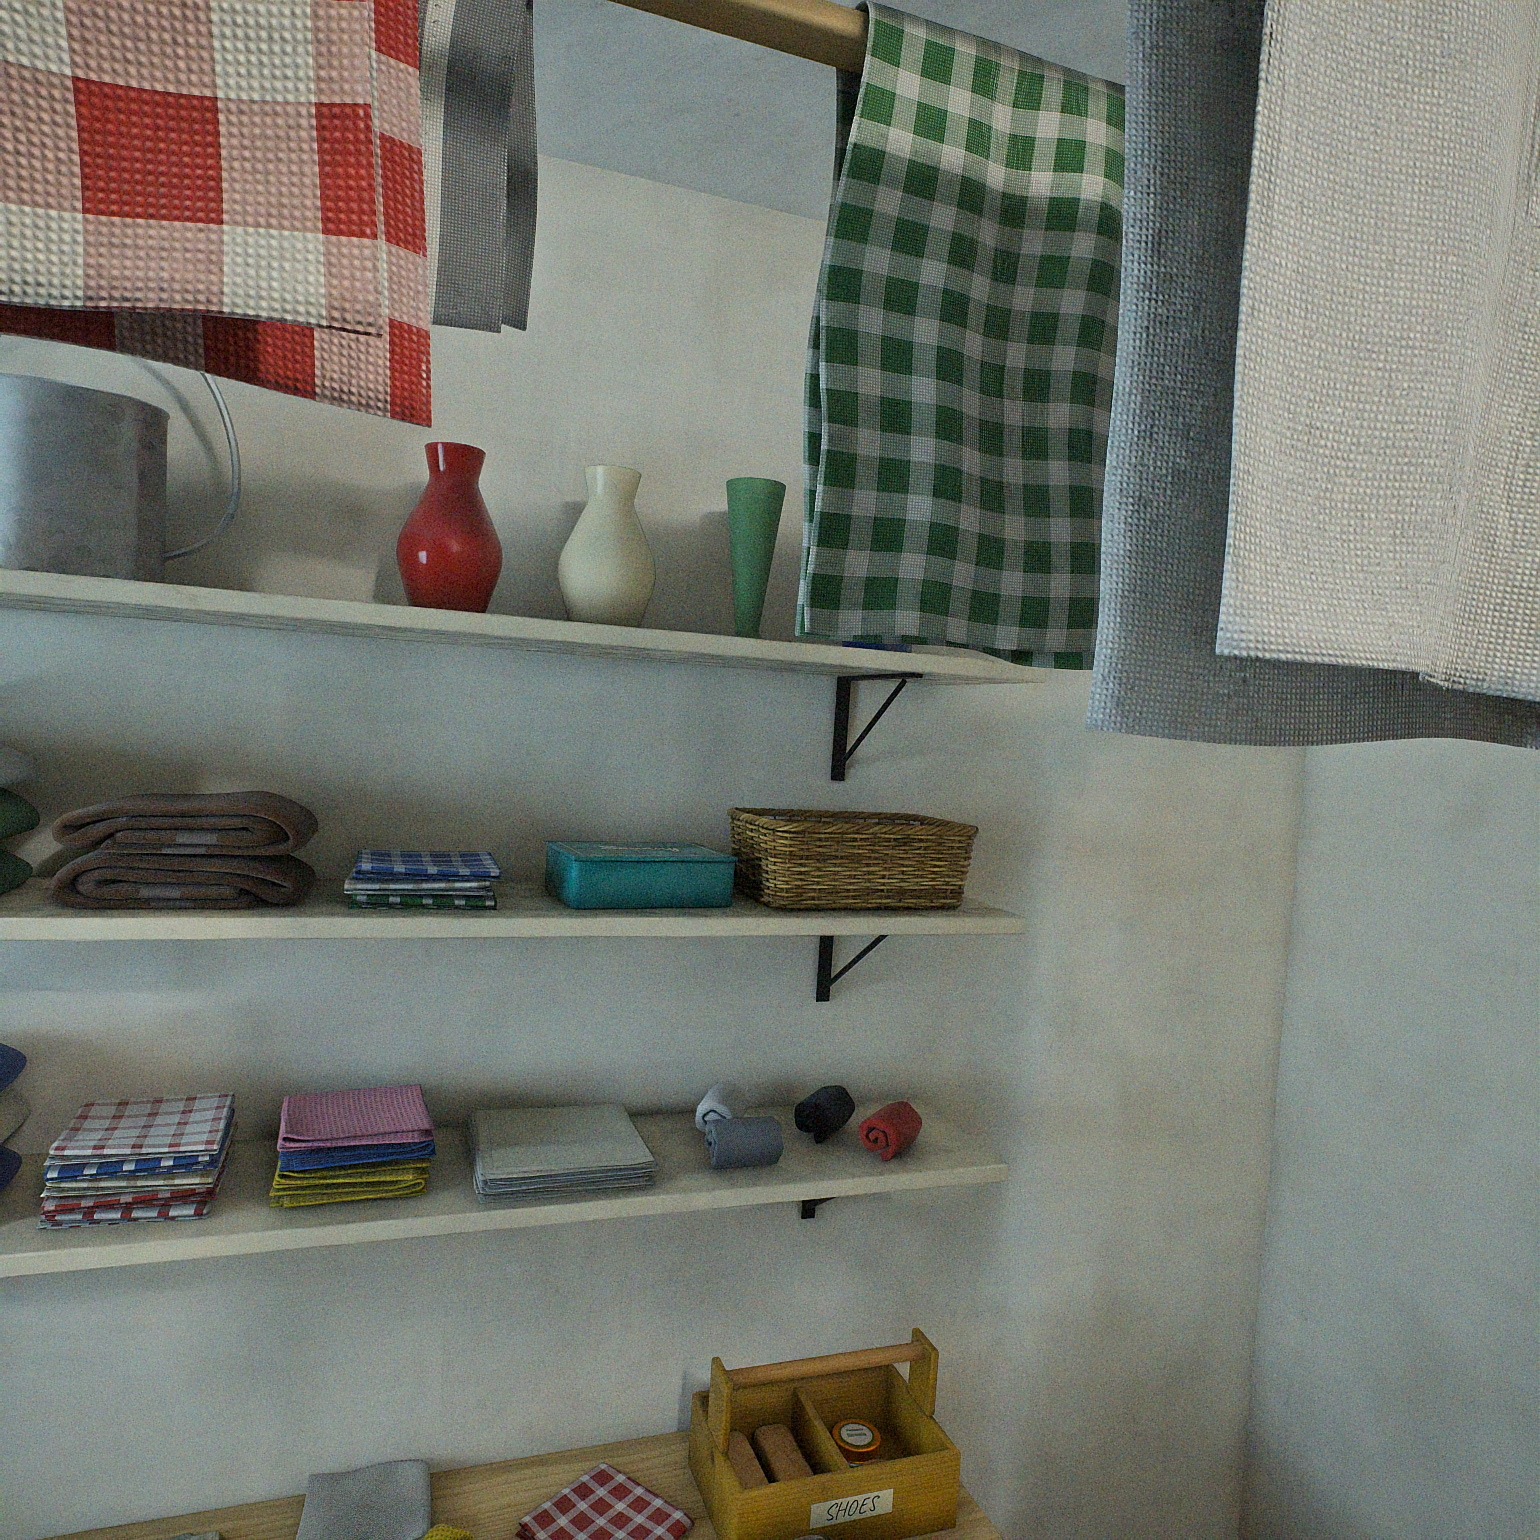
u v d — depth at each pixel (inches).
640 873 48.41
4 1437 48.33
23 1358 48.39
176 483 48.21
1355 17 7.72
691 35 42.71
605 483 48.54
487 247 18.17
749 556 51.17
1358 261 7.80
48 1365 48.74
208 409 48.45
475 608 46.78
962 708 62.42
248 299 5.33
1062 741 64.87
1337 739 10.55
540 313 53.05
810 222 57.43
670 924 46.97
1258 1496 72.24
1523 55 8.73
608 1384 57.78
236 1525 50.39
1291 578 7.76
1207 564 9.78
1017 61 21.71
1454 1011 60.75
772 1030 59.68
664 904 49.00
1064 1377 67.95
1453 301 8.06
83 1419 49.36
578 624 44.80
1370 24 7.76
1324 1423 67.61
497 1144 49.48
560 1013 55.61
